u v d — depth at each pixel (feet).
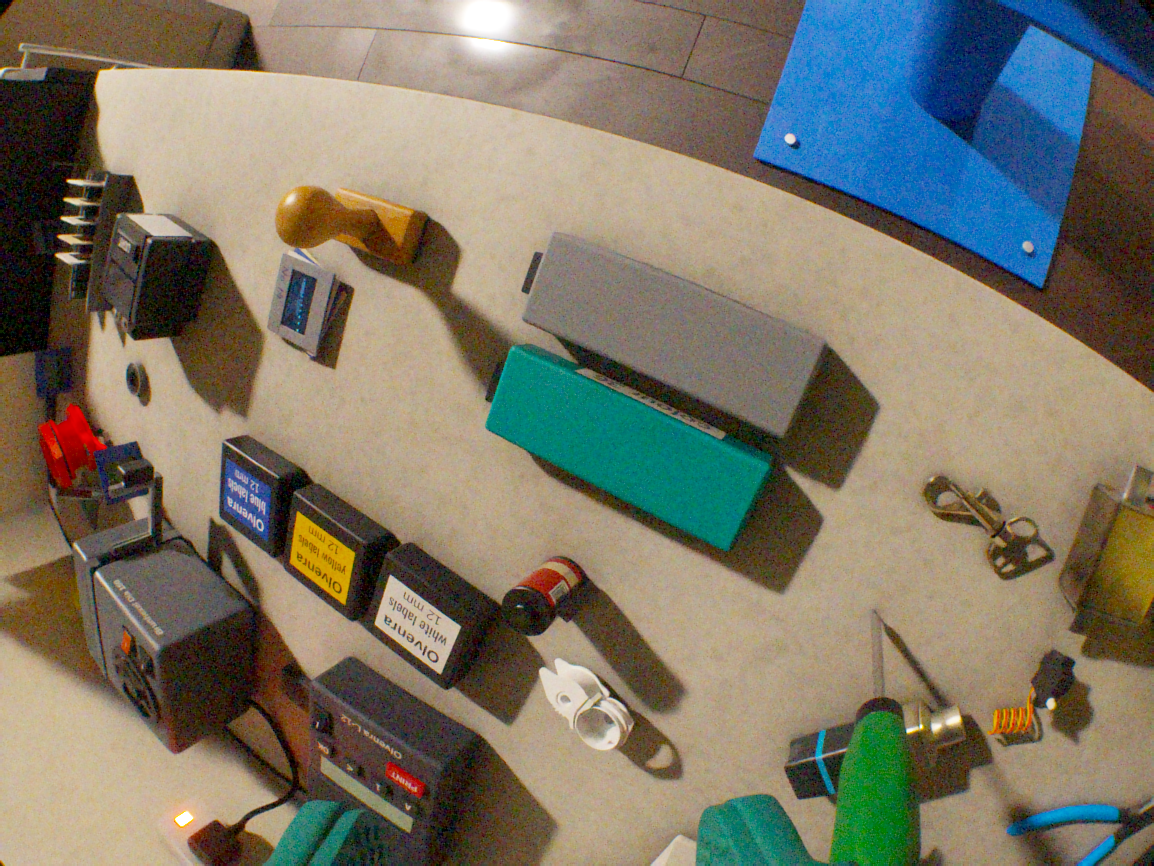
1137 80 0.811
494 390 0.980
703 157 3.211
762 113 3.028
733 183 0.826
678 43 3.105
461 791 1.222
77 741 1.338
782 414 0.801
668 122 3.241
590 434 0.913
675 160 0.851
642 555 0.989
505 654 1.135
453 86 3.700
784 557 0.899
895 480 0.814
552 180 0.929
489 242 0.991
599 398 0.897
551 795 1.170
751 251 0.837
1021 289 2.655
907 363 0.780
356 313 1.124
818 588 0.886
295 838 0.216
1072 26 0.853
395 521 1.176
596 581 1.029
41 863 0.892
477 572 1.121
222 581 1.420
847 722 0.899
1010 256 2.613
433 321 1.059
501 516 1.077
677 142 3.248
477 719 1.200
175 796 1.387
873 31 2.621
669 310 0.834
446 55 3.674
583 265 0.869
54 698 1.415
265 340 1.239
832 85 2.799
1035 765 0.766
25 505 1.877
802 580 0.894
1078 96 2.194
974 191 2.622
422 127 0.999
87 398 1.696
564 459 0.937
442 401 1.081
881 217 2.904
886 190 2.823
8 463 1.740
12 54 2.448
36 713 1.317
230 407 1.328
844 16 2.661
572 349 0.970
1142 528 0.582
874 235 0.764
